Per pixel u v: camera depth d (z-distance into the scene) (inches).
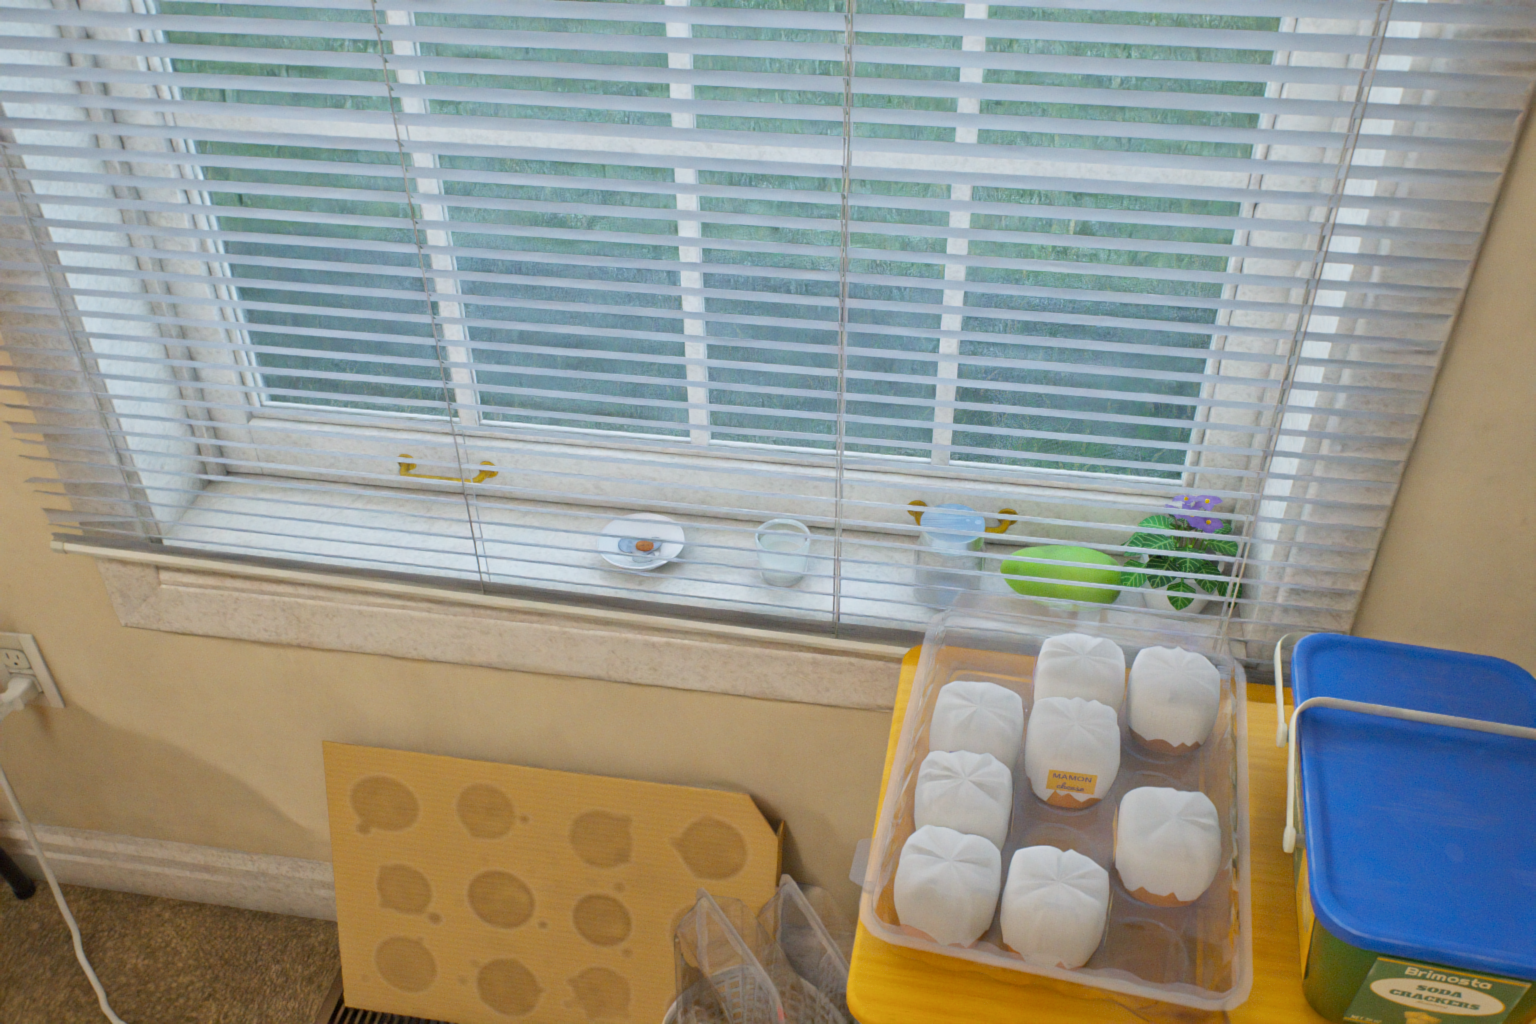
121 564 55.62
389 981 64.06
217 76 40.29
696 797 57.70
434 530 55.29
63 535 53.15
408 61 39.22
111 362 50.67
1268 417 47.81
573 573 53.07
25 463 53.78
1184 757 43.30
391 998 64.42
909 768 43.05
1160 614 50.42
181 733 62.86
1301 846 35.73
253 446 49.51
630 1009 62.38
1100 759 39.93
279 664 58.73
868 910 38.86
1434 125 36.63
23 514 55.59
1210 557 45.52
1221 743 43.75
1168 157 37.22
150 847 68.67
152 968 67.44
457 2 37.86
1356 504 43.27
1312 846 34.40
